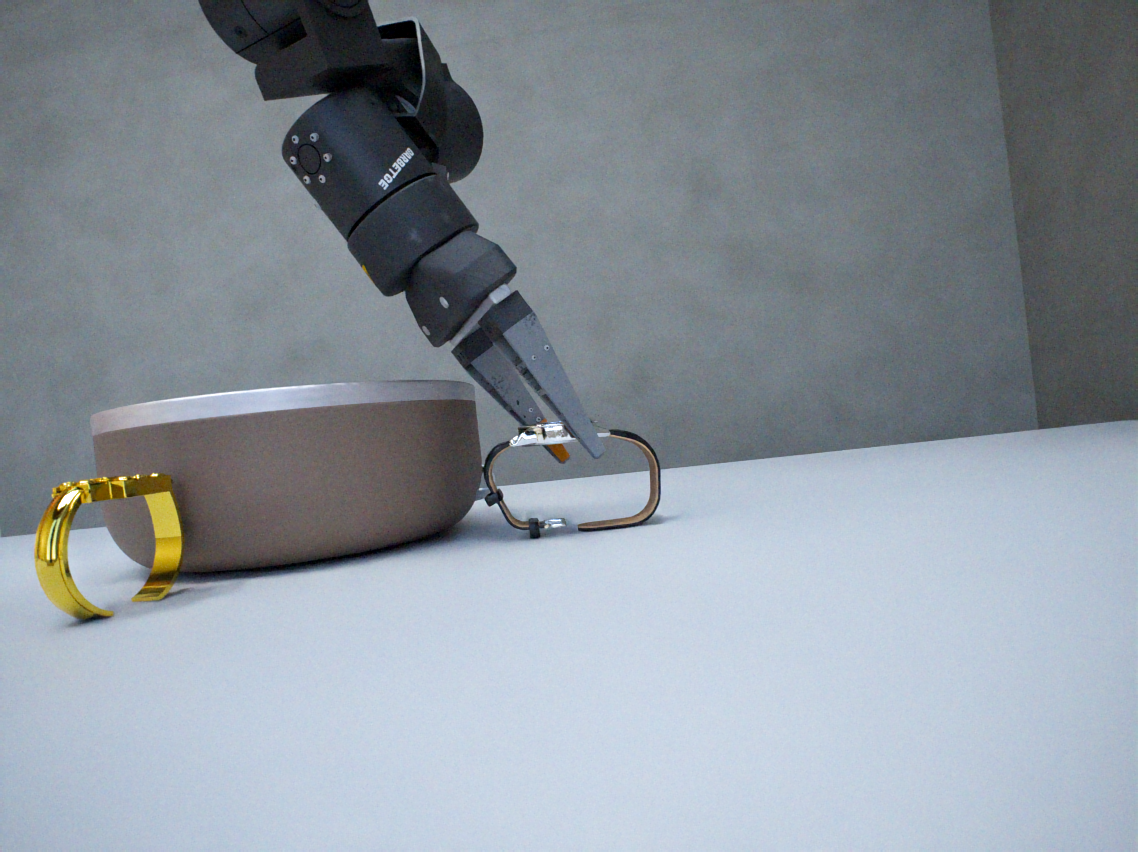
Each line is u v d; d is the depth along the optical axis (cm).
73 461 106.1
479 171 101.1
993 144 95.7
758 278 98.3
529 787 10.7
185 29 104.3
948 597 18.0
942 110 96.2
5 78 106.6
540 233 100.5
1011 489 35.0
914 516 30.5
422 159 34.6
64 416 106.2
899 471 48.9
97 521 105.9
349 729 13.7
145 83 104.8
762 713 12.4
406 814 10.3
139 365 105.2
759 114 98.1
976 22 95.7
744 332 98.5
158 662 20.0
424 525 37.3
